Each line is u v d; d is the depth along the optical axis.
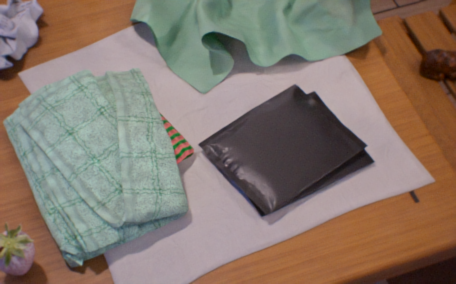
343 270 0.690
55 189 0.708
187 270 0.694
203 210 0.729
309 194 0.731
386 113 0.789
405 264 0.699
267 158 0.742
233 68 0.828
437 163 0.752
